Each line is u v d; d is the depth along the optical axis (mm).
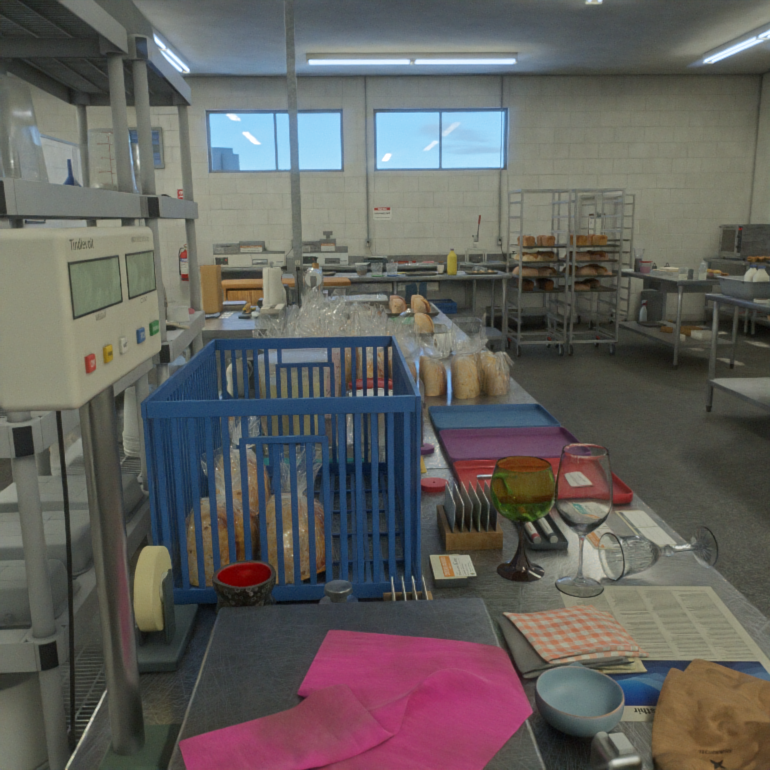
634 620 1101
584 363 7821
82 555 1805
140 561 988
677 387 6662
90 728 882
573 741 849
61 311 556
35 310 555
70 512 1967
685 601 1153
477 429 2037
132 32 2245
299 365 1684
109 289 650
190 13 6887
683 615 1113
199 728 736
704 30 7776
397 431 1577
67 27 1976
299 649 870
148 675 984
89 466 706
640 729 867
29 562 1471
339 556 1308
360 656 852
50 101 9851
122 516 728
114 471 714
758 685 924
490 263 9986
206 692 793
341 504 1132
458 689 780
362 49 8425
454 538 1338
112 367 654
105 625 740
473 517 1401
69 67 2462
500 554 1324
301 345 1674
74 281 567
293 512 1131
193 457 1106
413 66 9393
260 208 10259
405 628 912
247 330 4169
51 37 2049
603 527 1429
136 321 732
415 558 1184
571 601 1158
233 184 10176
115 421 712
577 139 10266
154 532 1128
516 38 8010
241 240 10335
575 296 10716
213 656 858
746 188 10512
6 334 557
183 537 1131
